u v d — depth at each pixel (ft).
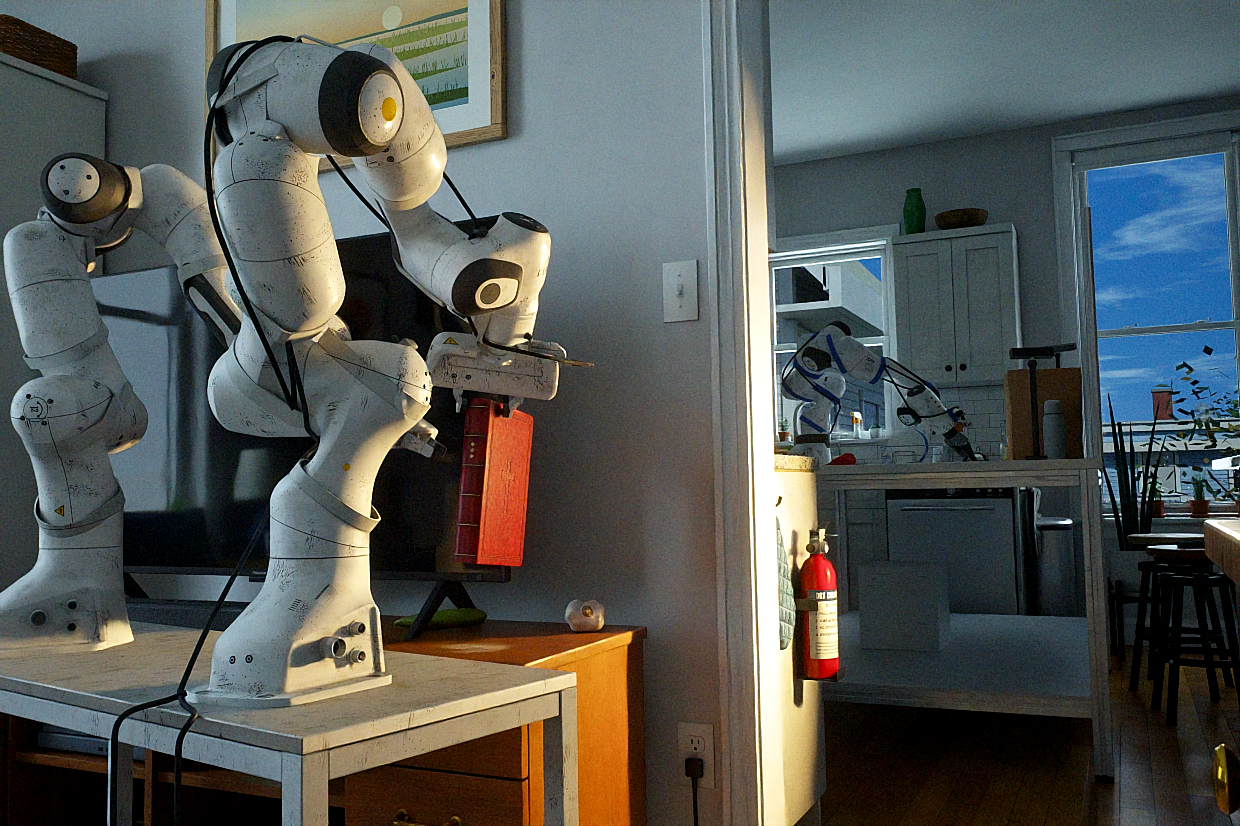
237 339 3.854
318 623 3.677
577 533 6.756
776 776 6.361
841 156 20.306
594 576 6.686
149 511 7.227
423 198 4.288
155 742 3.479
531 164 7.067
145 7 8.798
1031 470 10.086
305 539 3.805
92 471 4.933
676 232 6.577
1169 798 9.173
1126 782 9.681
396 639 5.836
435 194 7.396
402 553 6.288
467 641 5.706
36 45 8.463
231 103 3.532
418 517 6.253
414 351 3.982
